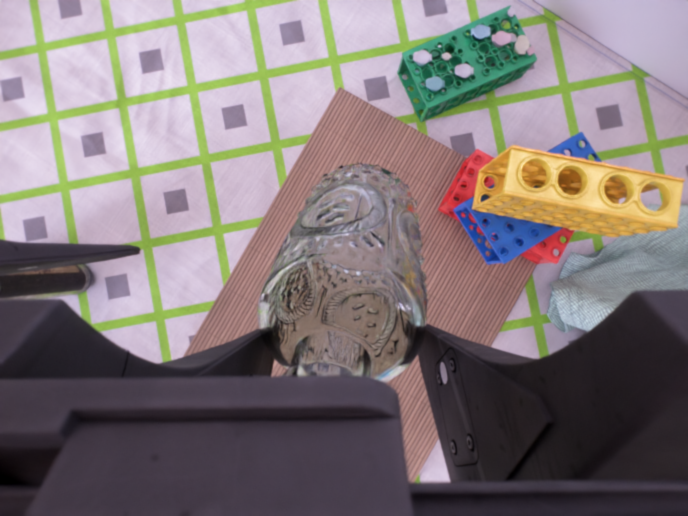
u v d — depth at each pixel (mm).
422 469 376
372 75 388
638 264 338
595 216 250
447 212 364
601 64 384
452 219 378
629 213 240
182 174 390
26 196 393
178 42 394
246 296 380
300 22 392
